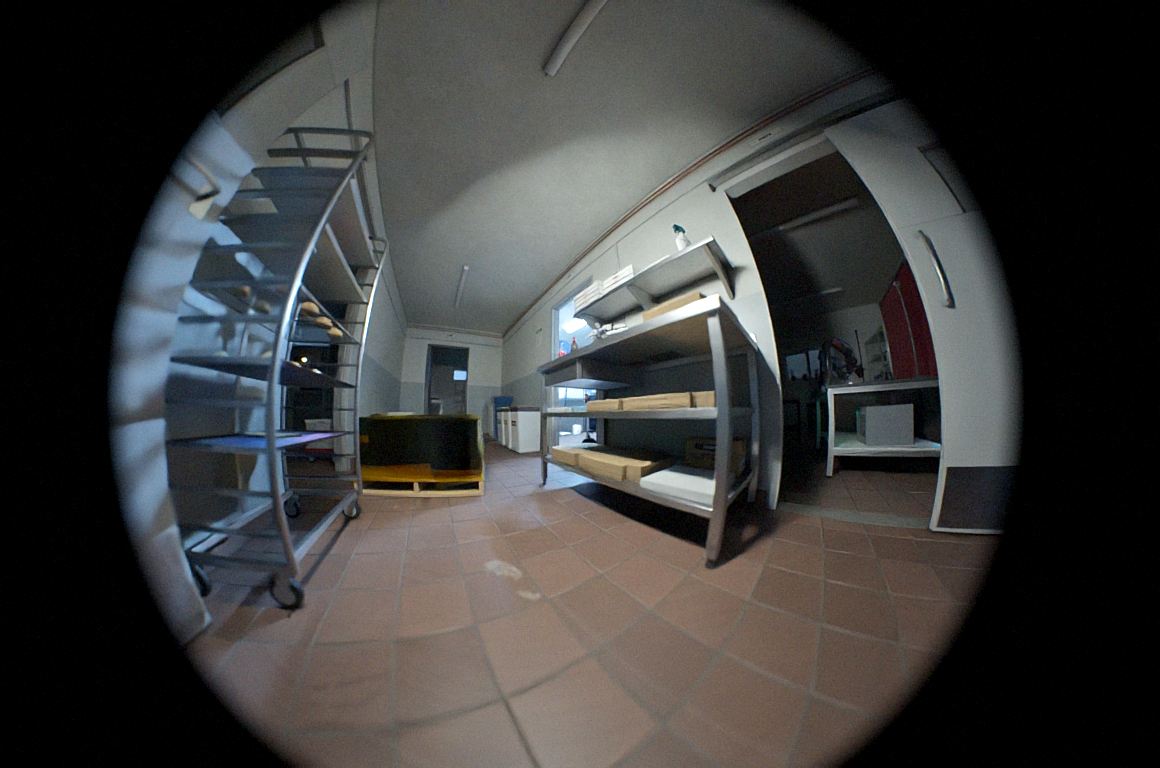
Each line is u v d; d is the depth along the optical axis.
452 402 8.142
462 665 0.243
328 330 0.588
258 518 0.347
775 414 0.831
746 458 0.948
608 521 0.958
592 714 0.163
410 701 0.135
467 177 1.220
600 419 2.023
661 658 0.262
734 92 0.403
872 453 0.663
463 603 0.423
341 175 0.299
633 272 1.248
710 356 1.137
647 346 1.101
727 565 0.512
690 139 0.838
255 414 0.418
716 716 0.110
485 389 4.813
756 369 0.896
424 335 4.084
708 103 0.538
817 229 1.145
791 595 0.299
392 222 1.479
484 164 1.128
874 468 0.763
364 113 0.404
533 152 1.075
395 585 0.422
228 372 0.239
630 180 1.312
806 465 1.283
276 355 0.253
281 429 0.541
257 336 0.399
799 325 3.141
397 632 0.275
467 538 0.766
